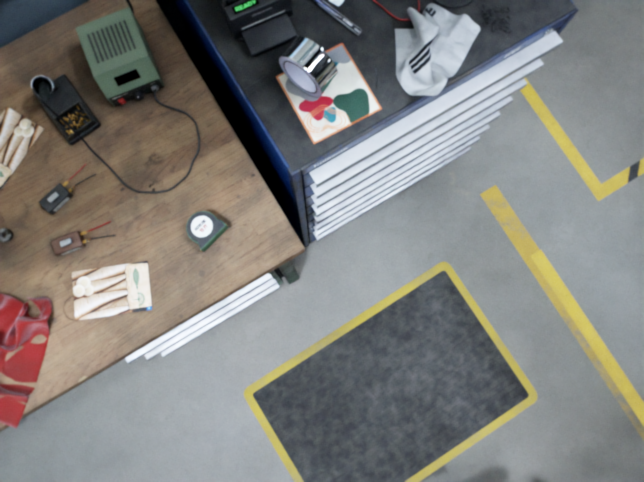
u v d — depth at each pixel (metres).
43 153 1.137
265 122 1.038
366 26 1.070
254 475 1.876
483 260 1.994
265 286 1.433
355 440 1.884
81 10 1.192
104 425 1.909
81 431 1.907
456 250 2.001
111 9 1.192
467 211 2.026
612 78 2.109
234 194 1.118
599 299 1.966
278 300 1.977
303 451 1.880
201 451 1.891
